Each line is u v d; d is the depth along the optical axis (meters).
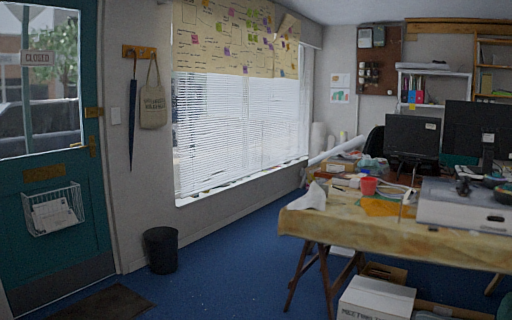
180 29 2.299
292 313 1.897
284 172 4.275
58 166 1.786
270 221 3.409
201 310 1.901
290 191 4.468
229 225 3.282
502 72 3.370
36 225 1.656
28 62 1.526
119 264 2.244
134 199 2.282
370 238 1.457
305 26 4.074
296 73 3.970
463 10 3.053
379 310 1.528
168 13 2.320
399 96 3.813
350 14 3.790
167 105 2.398
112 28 1.934
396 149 2.230
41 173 1.691
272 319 1.838
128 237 2.259
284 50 3.665
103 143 2.050
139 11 2.091
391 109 4.231
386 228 1.409
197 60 2.499
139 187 2.313
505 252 1.131
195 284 2.192
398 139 2.205
